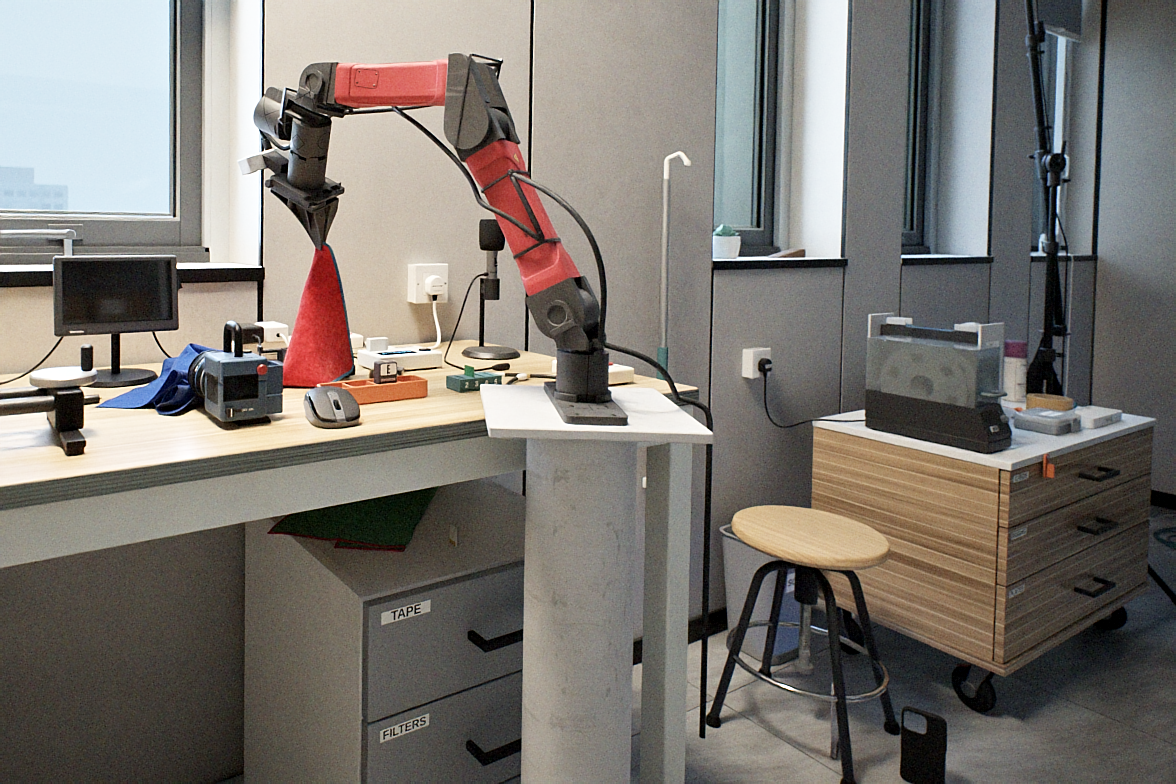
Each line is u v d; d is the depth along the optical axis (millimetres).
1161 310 3275
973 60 3014
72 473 755
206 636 1456
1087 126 3482
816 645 2139
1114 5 3400
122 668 1381
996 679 1984
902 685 1953
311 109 1095
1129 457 2108
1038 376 2719
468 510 1328
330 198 1173
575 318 914
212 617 1461
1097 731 1779
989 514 1783
